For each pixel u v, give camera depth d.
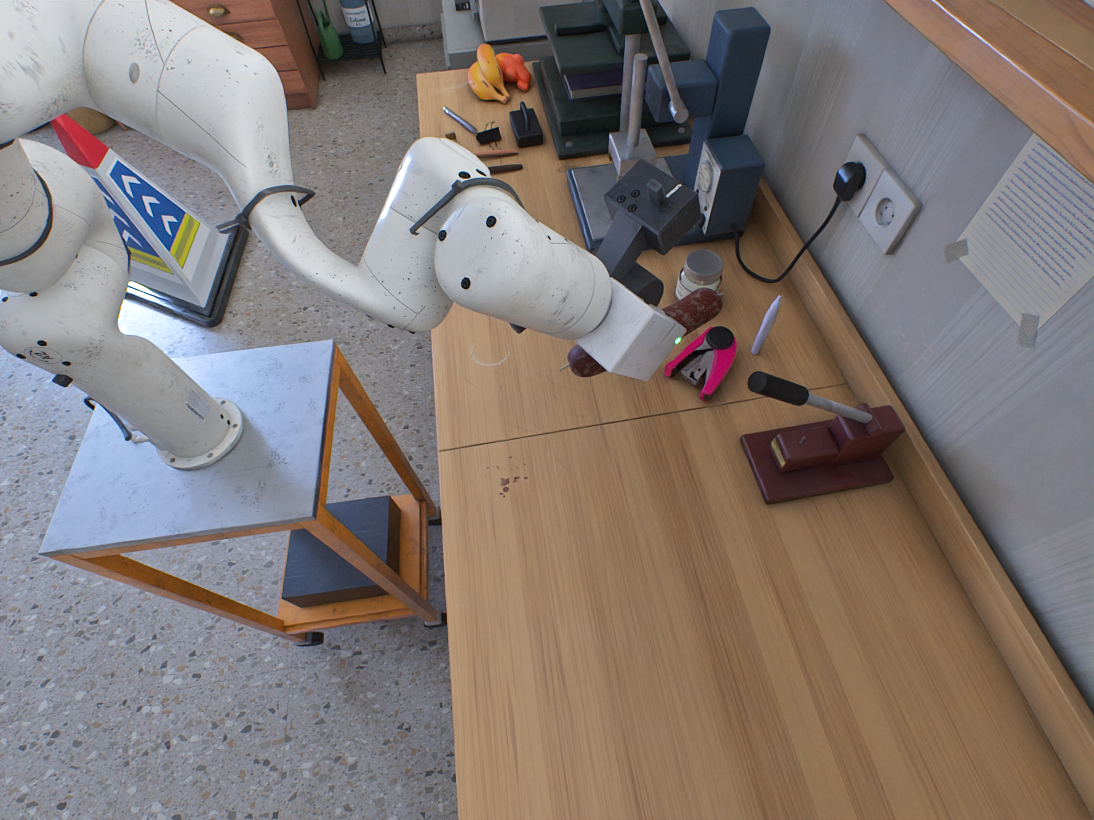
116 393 0.649
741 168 0.890
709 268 0.885
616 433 0.816
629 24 0.979
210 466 0.793
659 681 0.635
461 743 0.606
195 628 1.516
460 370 0.886
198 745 1.364
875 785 0.577
